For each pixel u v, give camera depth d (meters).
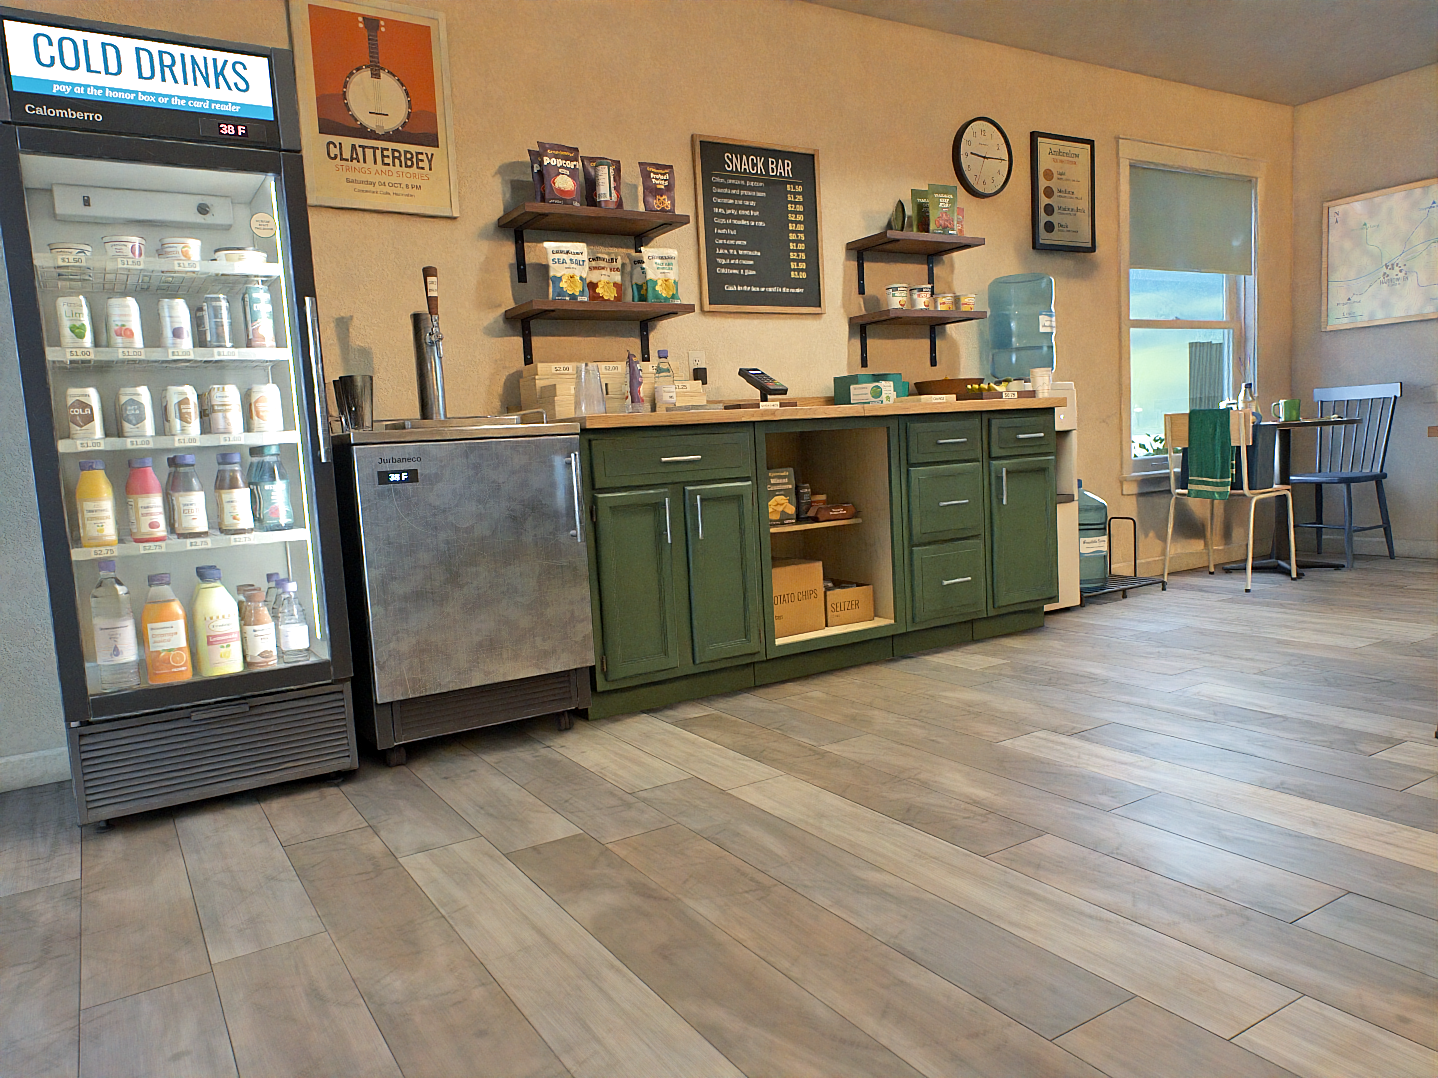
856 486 3.698
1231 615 4.058
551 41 3.344
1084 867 1.847
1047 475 3.882
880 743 2.645
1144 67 4.809
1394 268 5.238
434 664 2.616
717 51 3.674
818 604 3.479
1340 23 4.419
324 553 2.456
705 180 3.660
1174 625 3.925
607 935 1.691
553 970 1.588
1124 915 1.662
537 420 3.219
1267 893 1.712
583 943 1.669
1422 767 2.264
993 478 3.729
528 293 3.352
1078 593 4.351
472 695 2.719
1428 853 1.834
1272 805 2.091
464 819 2.270
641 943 1.657
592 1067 1.335
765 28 3.775
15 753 2.689
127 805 2.296
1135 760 2.408
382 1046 1.412
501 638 2.707
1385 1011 1.366
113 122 2.187
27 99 2.107
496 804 2.351
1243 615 4.045
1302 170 5.587
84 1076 1.388
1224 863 1.834
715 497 3.101
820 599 3.483
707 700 3.184
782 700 3.133
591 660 2.851
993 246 4.461
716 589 3.131
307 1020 1.489
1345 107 5.376
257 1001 1.550
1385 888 1.710
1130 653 3.500
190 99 2.258
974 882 1.811
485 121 3.244
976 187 4.353
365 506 2.502
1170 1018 1.374
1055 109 4.613
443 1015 1.480
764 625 3.252
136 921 1.853
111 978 1.650
